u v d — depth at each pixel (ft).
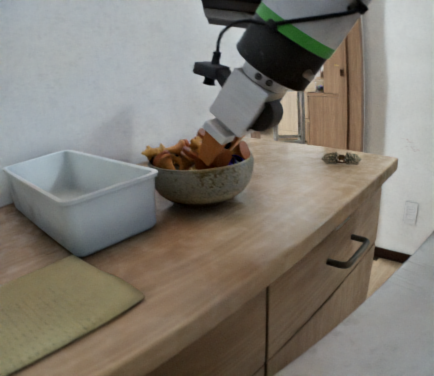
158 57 2.632
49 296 1.002
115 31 2.300
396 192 6.142
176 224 1.576
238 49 1.317
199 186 1.567
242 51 1.293
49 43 1.950
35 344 0.787
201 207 1.753
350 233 2.135
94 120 2.321
